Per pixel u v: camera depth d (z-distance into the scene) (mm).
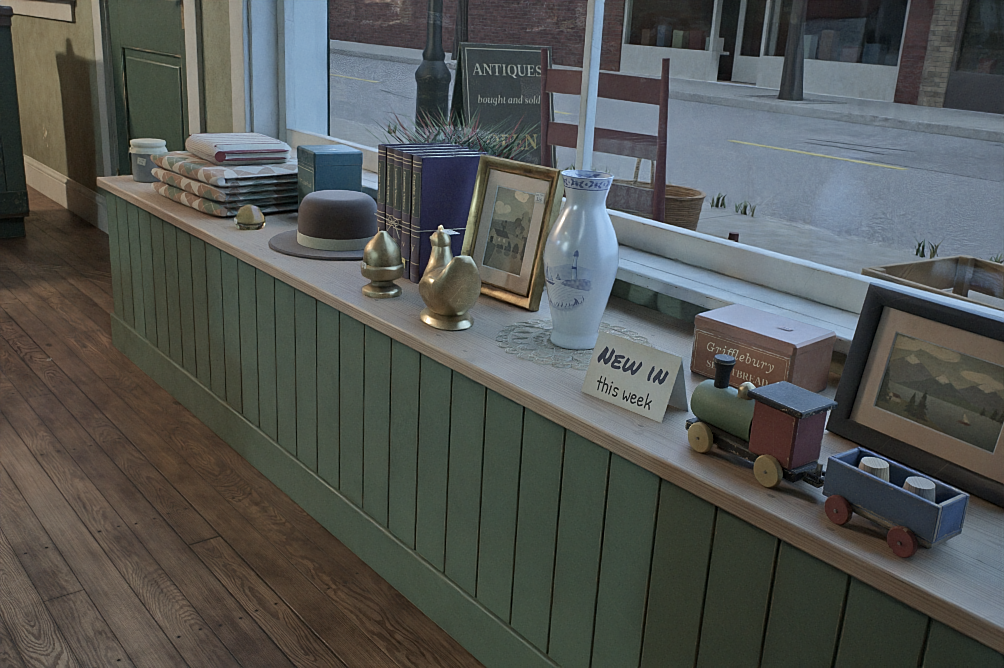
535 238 1715
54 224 4310
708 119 12386
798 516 1047
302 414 1960
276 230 2213
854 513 1061
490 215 1792
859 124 12911
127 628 1602
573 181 1456
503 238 1771
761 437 1113
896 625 970
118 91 3890
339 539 1898
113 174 4027
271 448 2087
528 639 1467
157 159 2469
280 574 1778
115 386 2581
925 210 6737
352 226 2031
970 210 6841
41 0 4428
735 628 1138
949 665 931
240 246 2051
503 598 1502
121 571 1759
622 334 1618
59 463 2145
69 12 4135
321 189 2266
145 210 2499
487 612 1531
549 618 1419
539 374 1418
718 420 1168
